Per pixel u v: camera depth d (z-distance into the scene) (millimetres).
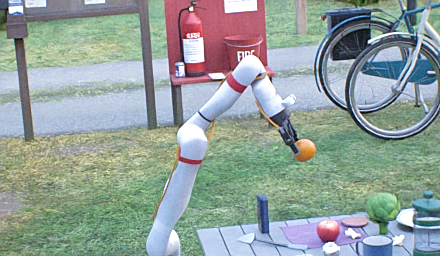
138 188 6584
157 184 6604
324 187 6329
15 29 7696
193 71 7845
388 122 7800
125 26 14034
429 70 8003
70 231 5893
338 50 8031
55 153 7616
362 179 6484
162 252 3732
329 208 5979
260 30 8044
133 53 11697
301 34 12219
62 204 6392
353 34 7946
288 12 14025
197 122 3593
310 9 14388
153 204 6225
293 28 12770
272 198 6208
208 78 7786
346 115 8170
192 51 7809
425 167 6611
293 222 3581
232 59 7861
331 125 7885
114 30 13624
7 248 5640
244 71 3464
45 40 13183
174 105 8133
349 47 8045
